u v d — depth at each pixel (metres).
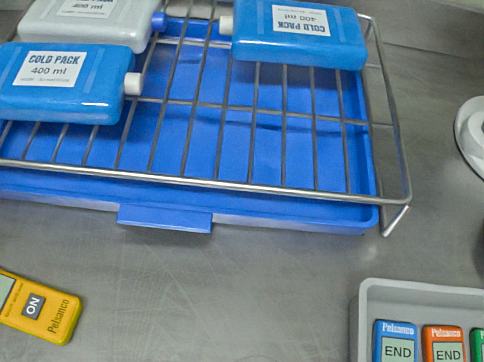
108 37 0.432
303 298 0.399
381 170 0.489
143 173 0.373
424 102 0.559
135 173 0.372
